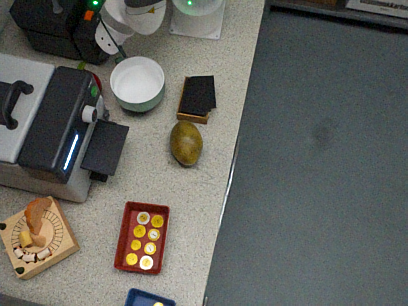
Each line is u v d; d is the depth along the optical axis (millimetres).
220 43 977
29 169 651
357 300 1590
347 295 1598
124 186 837
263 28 2116
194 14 917
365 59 2036
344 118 1906
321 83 1982
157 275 767
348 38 2088
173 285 760
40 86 693
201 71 946
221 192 830
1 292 757
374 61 2031
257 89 1971
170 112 904
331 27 2116
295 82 1986
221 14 977
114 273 769
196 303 747
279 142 1860
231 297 1598
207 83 894
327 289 1607
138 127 890
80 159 734
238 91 924
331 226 1706
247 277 1627
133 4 666
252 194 1763
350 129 1883
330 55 2047
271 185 1779
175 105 911
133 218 806
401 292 1601
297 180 1787
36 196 829
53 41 904
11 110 674
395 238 1684
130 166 854
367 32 2102
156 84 904
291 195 1760
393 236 1688
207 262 776
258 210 1735
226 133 883
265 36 2096
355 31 2105
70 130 666
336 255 1659
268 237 1689
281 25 2123
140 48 973
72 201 825
